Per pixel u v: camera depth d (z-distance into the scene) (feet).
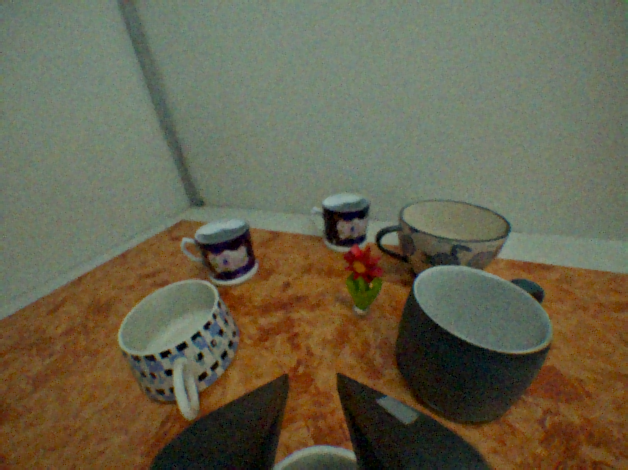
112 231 1.633
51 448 0.601
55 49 1.249
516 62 0.982
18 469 0.565
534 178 1.158
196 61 1.551
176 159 2.020
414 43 1.083
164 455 0.174
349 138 1.418
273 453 0.288
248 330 0.886
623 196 1.056
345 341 0.804
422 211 1.093
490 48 0.992
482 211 0.952
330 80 1.299
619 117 0.941
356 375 0.699
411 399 0.627
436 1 0.985
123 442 0.601
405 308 0.613
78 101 1.371
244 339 0.852
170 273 1.277
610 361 0.653
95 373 0.784
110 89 1.517
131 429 0.626
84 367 0.809
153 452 0.577
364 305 0.854
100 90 1.466
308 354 0.775
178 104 1.785
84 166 1.438
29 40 1.154
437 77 1.112
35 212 1.256
